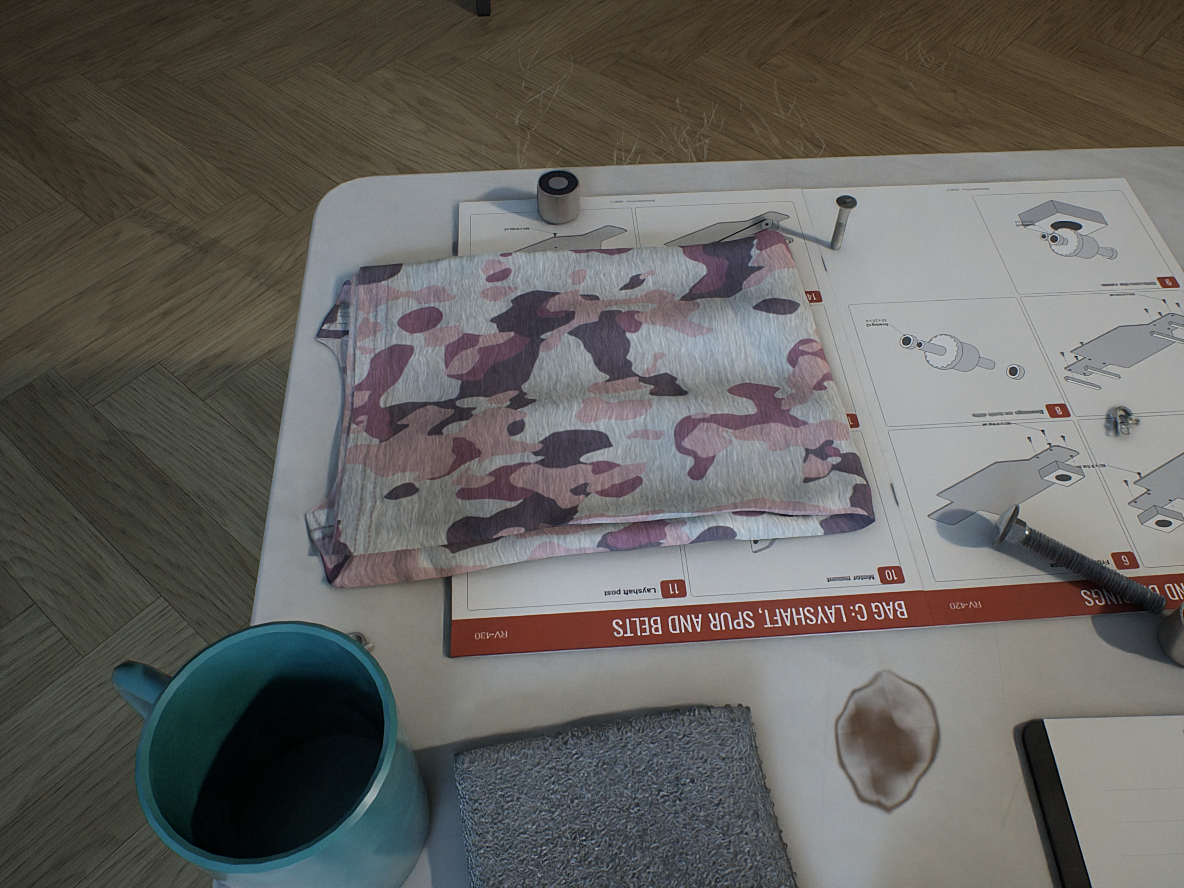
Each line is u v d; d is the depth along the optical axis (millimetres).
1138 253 570
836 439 466
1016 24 2100
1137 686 411
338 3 2133
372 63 1992
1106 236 578
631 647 421
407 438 476
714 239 573
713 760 378
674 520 445
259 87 1940
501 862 356
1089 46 2052
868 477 471
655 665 416
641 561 443
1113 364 517
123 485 1363
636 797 371
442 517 445
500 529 438
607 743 380
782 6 2134
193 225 1691
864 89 1947
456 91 1933
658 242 571
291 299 1583
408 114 1886
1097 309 542
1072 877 362
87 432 1418
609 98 1921
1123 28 2097
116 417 1435
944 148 1833
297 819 370
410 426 482
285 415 496
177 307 1572
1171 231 585
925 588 436
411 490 457
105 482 1366
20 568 1282
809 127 1869
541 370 497
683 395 484
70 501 1346
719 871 356
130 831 1082
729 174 614
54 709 1166
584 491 454
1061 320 536
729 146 1831
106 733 1149
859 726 400
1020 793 384
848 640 423
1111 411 498
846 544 449
